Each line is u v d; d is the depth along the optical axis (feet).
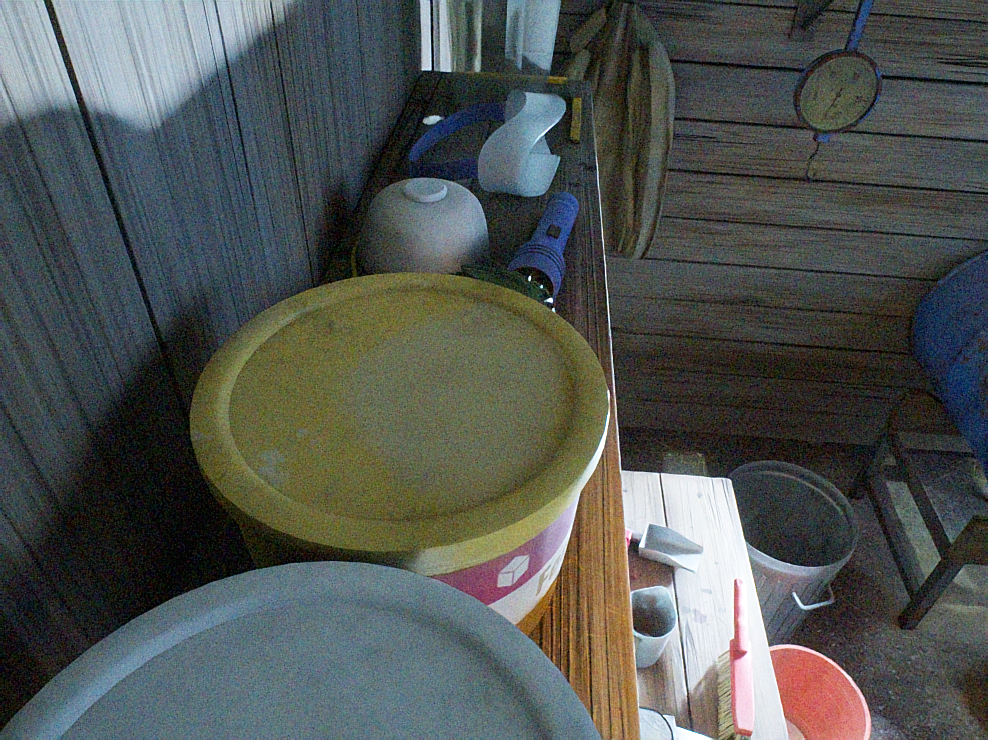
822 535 7.022
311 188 1.822
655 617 4.121
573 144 2.736
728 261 7.698
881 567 8.038
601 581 1.264
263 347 1.067
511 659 0.701
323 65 1.840
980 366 6.601
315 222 1.879
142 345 1.068
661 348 8.516
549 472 0.890
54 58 0.822
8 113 0.757
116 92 0.950
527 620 1.093
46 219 0.832
